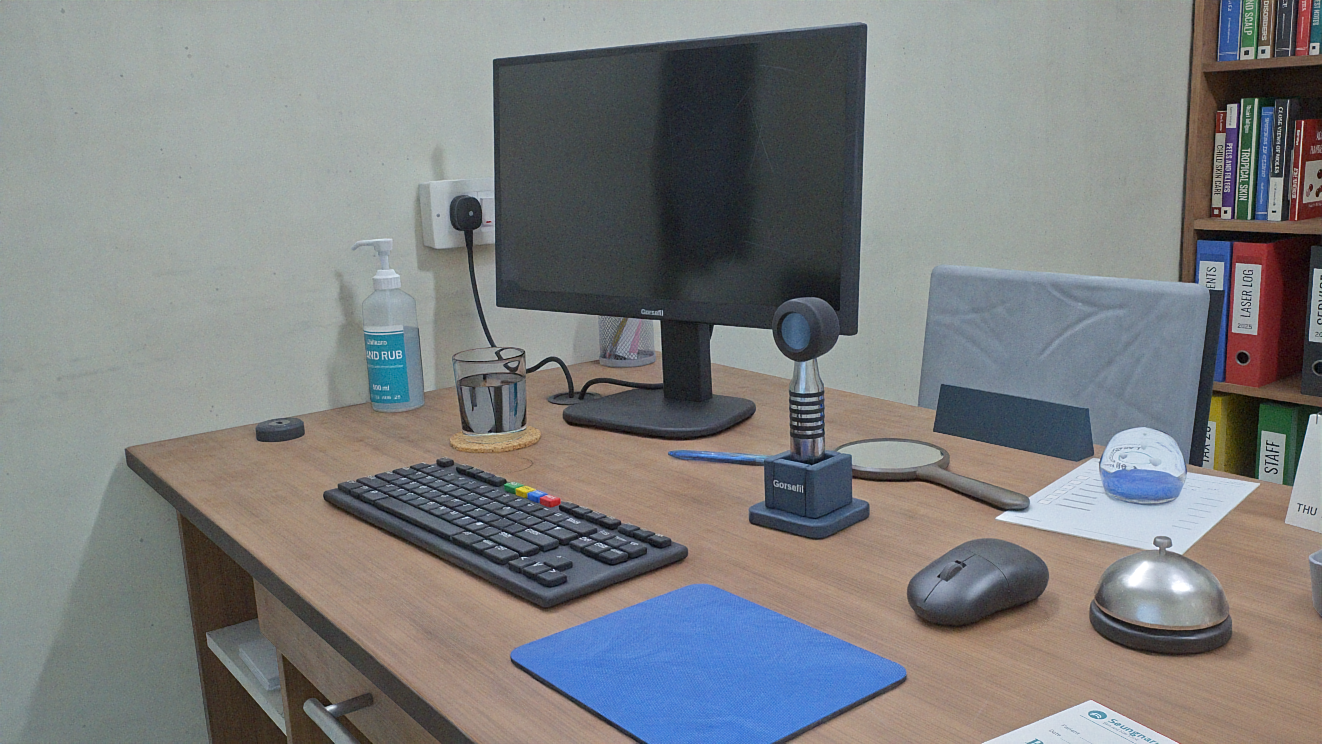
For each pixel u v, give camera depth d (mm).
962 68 2111
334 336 1476
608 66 1311
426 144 1513
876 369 2090
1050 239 2342
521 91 1396
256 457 1260
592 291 1363
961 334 1696
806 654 729
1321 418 912
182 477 1197
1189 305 1439
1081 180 2376
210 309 1380
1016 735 616
